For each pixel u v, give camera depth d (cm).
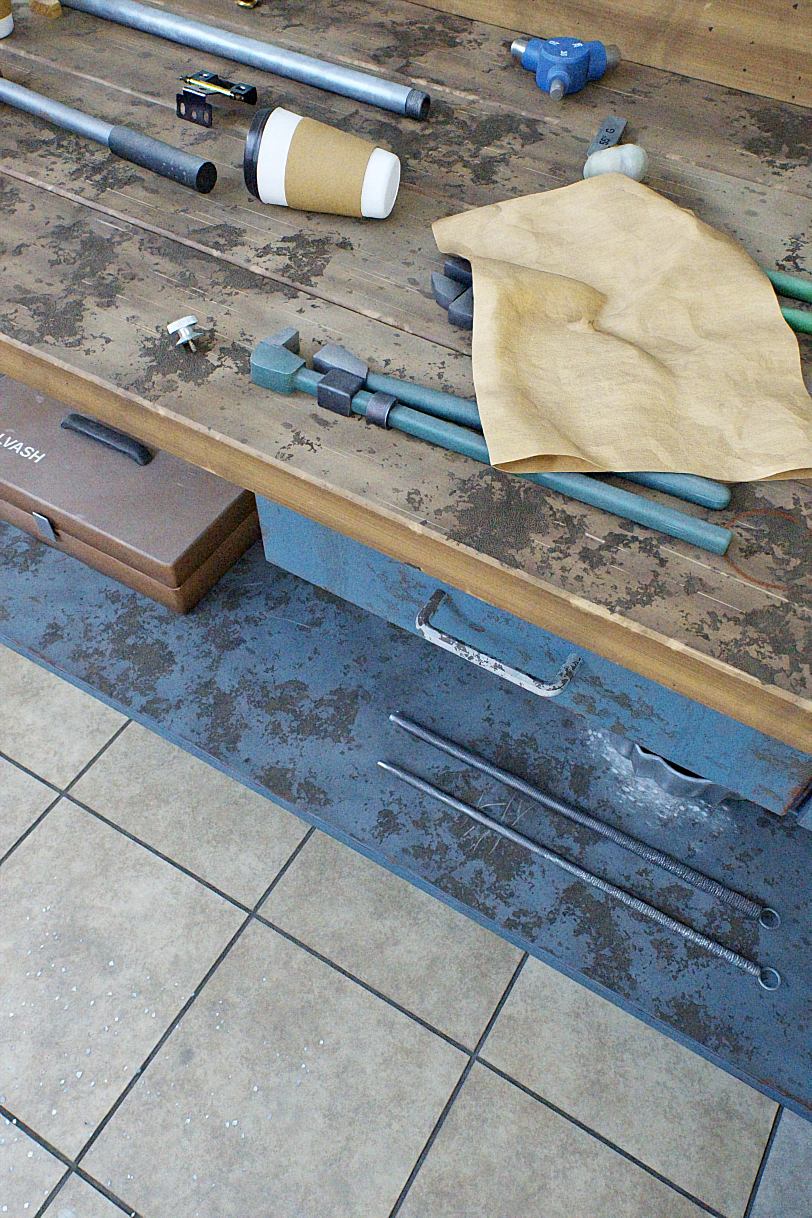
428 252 70.8
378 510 55.5
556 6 89.0
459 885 107.0
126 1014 119.5
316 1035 118.2
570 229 69.7
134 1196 108.2
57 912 127.0
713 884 105.8
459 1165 110.2
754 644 49.9
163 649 125.6
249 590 131.6
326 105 83.7
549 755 116.9
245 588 131.8
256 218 73.2
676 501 56.0
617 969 101.7
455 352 63.9
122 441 131.1
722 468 56.9
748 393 60.4
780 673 48.8
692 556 53.5
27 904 127.6
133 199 74.5
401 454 58.1
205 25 87.9
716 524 54.9
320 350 61.4
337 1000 120.7
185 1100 113.9
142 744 142.1
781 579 52.5
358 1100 114.0
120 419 63.6
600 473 57.3
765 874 108.2
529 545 53.8
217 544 127.9
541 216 70.3
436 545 54.7
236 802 136.6
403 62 88.6
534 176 77.2
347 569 69.2
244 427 59.3
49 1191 108.4
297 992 121.2
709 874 108.1
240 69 87.4
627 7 85.9
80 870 130.4
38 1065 116.0
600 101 84.6
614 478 57.0
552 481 55.1
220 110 82.9
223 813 135.6
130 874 130.2
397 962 123.5
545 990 121.7
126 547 122.7
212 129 81.0
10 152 78.2
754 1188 109.5
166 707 120.3
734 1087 115.4
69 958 123.5
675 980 101.2
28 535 137.2
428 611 63.6
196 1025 118.8
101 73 86.5
